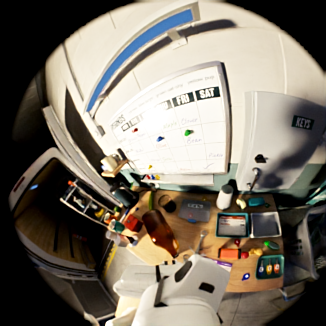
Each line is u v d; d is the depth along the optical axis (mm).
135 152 413
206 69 114
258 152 172
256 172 195
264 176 213
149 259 296
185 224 413
